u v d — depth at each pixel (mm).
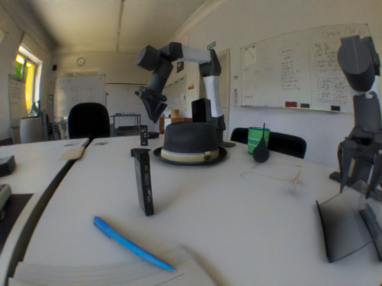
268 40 1395
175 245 133
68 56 3183
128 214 179
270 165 396
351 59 68
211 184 288
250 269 93
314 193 206
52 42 2367
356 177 165
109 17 2336
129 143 670
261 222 163
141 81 4799
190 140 411
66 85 1796
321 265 61
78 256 86
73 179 252
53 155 368
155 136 817
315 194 202
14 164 205
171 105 4570
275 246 115
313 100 1064
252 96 1830
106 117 1254
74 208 162
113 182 271
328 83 863
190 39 3202
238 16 1730
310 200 188
